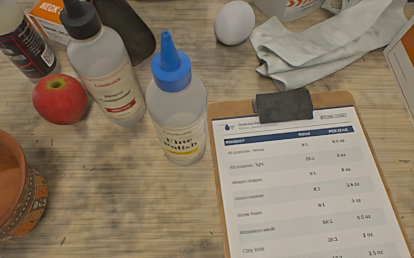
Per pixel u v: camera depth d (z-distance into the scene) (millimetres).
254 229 344
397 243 338
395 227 345
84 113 396
